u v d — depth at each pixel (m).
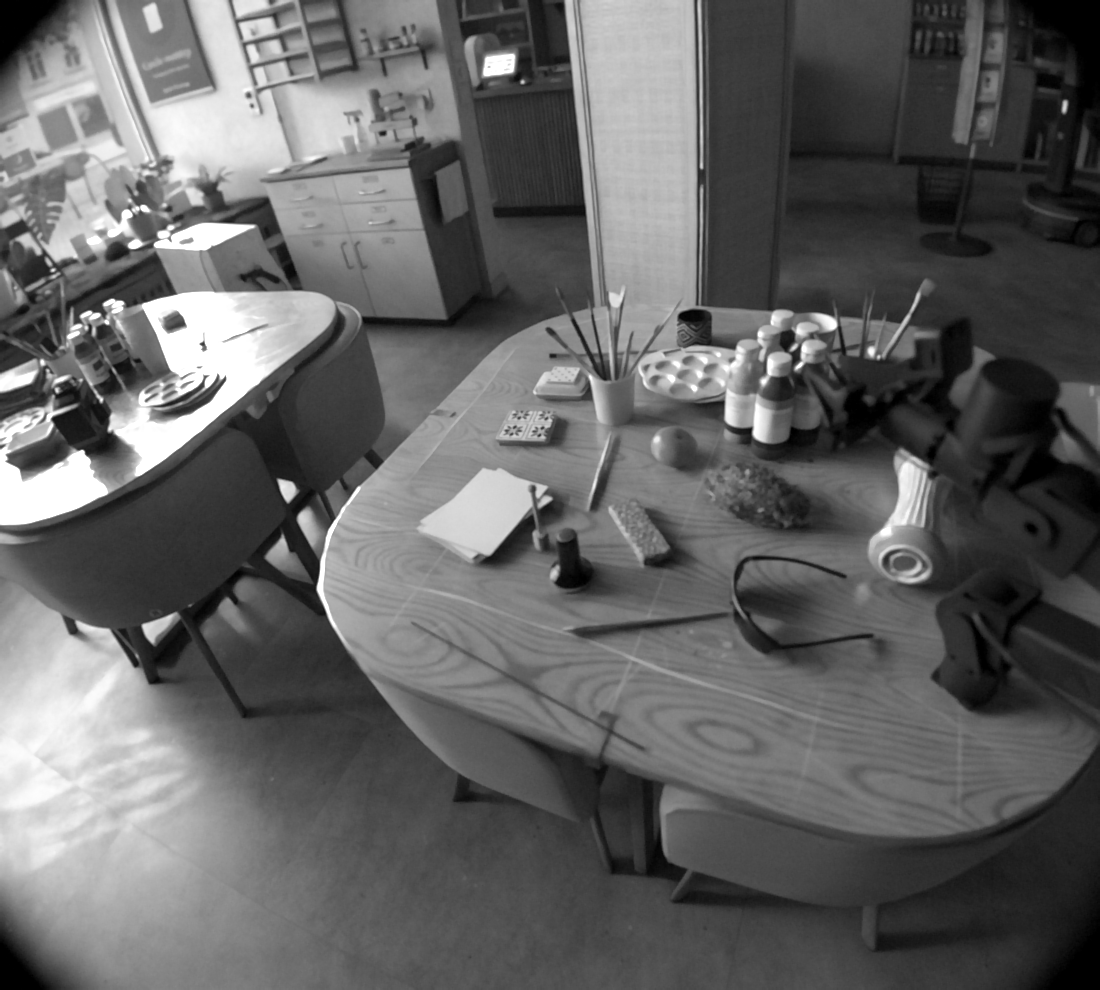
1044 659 0.476
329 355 1.492
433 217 2.895
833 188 4.343
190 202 3.667
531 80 3.937
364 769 1.416
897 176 4.462
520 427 1.049
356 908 1.177
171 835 1.329
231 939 1.144
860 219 3.774
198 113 3.316
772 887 0.725
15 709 1.655
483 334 3.125
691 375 1.071
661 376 1.078
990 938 0.964
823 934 1.035
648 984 1.019
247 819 1.346
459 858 1.236
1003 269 3.014
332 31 2.746
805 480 0.873
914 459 0.769
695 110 1.682
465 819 1.299
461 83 2.814
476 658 0.710
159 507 1.175
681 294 2.103
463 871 1.215
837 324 0.893
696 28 1.542
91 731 1.574
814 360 0.843
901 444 0.535
